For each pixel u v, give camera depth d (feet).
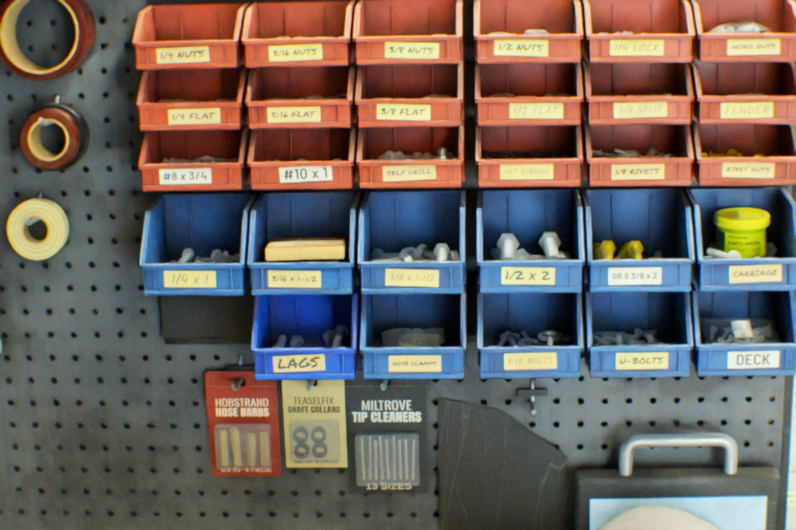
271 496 5.947
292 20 5.472
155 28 5.501
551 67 5.470
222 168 5.313
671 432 5.819
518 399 5.815
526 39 5.157
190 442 5.911
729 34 5.121
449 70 5.489
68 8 5.362
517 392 5.788
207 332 5.762
